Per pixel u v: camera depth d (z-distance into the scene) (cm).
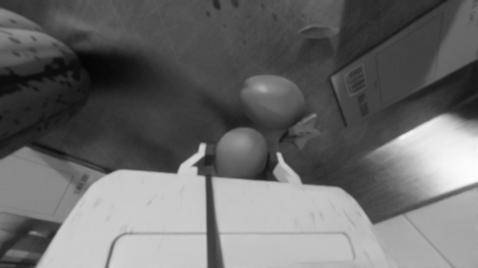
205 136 21.7
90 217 7.4
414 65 17.9
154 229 7.8
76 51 14.2
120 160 22.8
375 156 26.8
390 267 8.7
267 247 8.7
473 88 21.5
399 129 24.9
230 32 14.6
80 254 6.4
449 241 18.2
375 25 15.5
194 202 9.3
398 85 19.3
